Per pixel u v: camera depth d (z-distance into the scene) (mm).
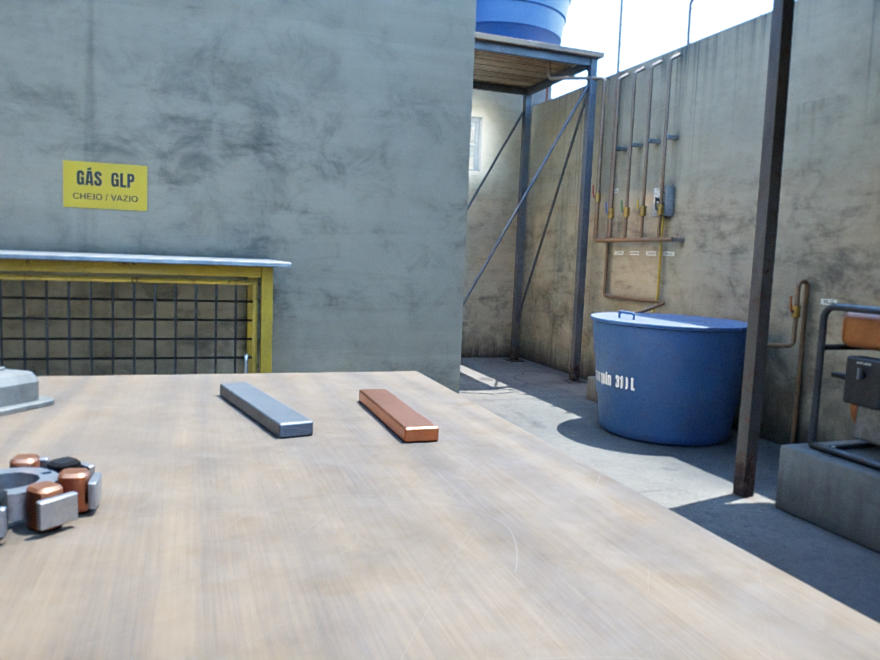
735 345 3693
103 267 1756
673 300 4757
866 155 3381
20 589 289
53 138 2123
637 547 362
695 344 3624
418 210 2526
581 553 352
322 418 616
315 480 448
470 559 340
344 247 2453
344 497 419
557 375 5948
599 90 5627
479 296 6771
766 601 307
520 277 6617
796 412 3735
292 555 336
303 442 536
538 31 5334
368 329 2513
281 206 2368
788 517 2729
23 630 259
